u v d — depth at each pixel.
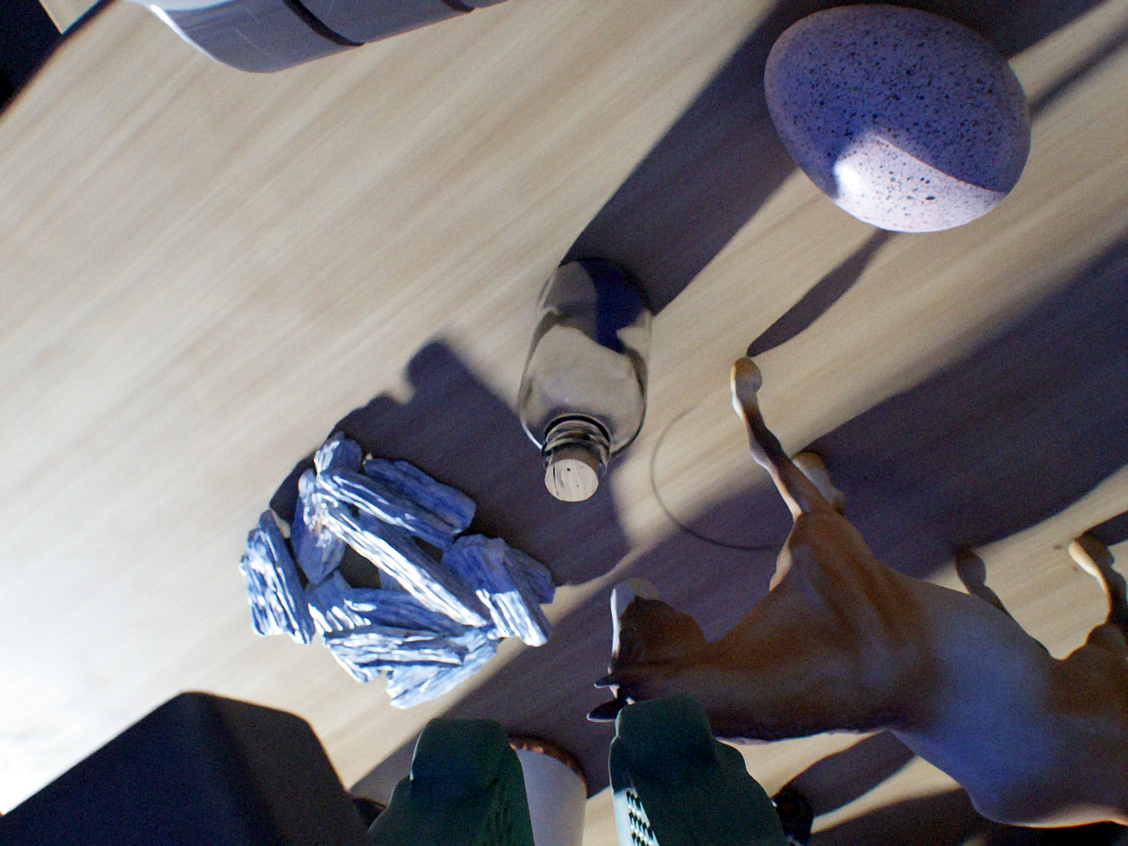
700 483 0.542
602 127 0.466
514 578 0.557
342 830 0.127
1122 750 0.437
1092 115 0.450
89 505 0.576
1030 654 0.440
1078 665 0.456
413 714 0.626
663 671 0.402
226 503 0.569
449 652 0.576
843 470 0.533
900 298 0.491
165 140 0.483
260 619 0.578
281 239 0.500
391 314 0.513
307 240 0.499
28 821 0.118
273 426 0.546
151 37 0.463
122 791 0.117
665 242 0.487
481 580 0.559
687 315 0.502
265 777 0.119
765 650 0.414
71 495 0.574
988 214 0.471
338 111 0.471
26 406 0.551
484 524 0.563
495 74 0.459
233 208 0.495
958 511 0.539
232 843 0.113
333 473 0.536
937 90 0.395
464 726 0.258
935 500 0.537
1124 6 0.431
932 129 0.396
